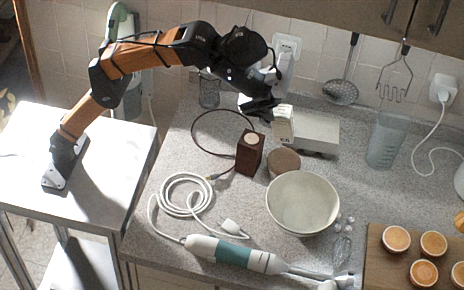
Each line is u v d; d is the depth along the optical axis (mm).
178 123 1656
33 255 2374
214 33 1133
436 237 1362
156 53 1140
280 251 1401
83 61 1851
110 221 1446
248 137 1473
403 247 1344
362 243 1415
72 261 2088
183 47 1068
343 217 1465
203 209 1469
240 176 1543
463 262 1314
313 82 1647
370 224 1430
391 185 1530
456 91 1450
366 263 1359
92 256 2104
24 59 3137
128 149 1593
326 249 1405
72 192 1499
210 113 1682
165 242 1412
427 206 1487
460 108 1547
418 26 1020
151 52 1148
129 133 1629
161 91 1856
